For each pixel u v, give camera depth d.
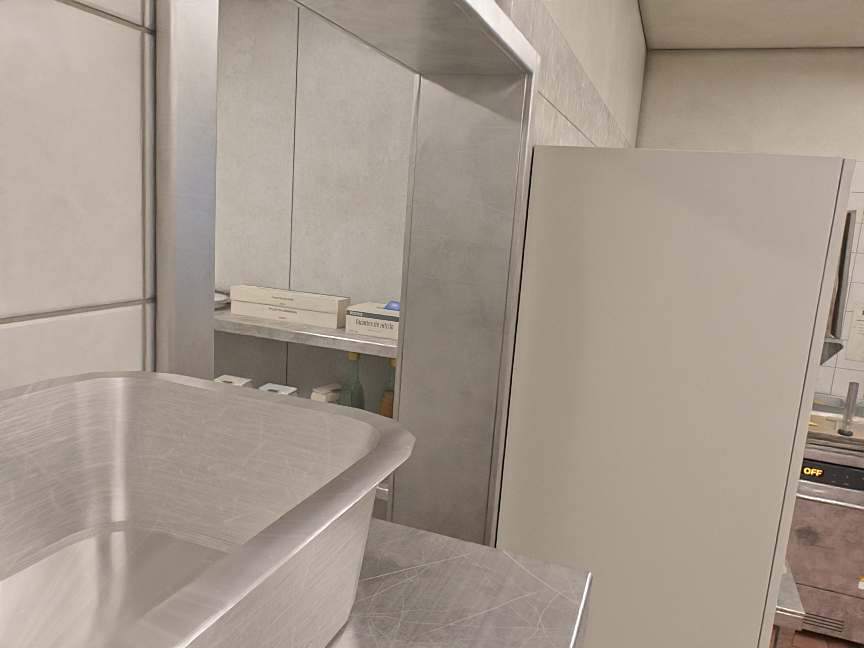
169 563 0.257
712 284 1.181
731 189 1.149
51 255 0.320
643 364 1.242
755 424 1.188
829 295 1.121
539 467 1.341
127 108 0.352
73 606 0.227
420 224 1.253
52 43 0.307
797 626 1.644
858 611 2.927
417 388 1.303
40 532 0.257
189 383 0.279
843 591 2.932
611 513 1.303
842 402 3.359
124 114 0.351
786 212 1.124
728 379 1.193
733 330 1.179
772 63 3.341
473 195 1.210
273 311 1.758
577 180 1.237
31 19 0.296
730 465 1.213
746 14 2.839
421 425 1.312
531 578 0.268
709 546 1.246
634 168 1.199
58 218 0.322
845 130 3.272
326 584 0.204
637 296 1.228
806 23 2.900
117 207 0.354
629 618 1.320
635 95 3.227
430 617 0.237
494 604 0.248
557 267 1.272
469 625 0.234
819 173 1.100
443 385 1.283
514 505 1.372
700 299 1.191
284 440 0.261
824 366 3.448
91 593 0.235
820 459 2.879
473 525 1.303
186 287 0.391
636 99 3.309
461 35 0.922
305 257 1.914
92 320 0.349
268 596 0.169
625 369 1.254
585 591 0.262
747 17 2.878
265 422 0.264
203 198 0.395
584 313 1.267
